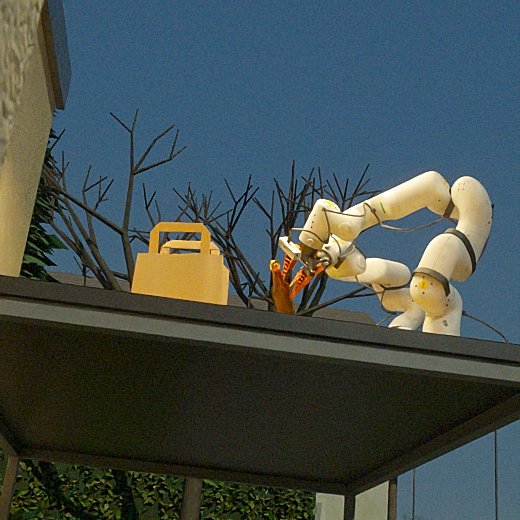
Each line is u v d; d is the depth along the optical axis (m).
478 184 2.240
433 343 1.570
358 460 2.692
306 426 2.289
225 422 2.341
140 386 2.044
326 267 2.638
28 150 3.640
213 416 2.283
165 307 1.526
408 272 2.940
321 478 3.107
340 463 2.775
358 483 3.025
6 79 0.336
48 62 3.819
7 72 0.336
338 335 1.550
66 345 1.768
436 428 2.162
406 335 1.568
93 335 1.682
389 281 2.890
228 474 3.150
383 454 2.558
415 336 1.570
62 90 4.047
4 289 1.498
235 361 1.759
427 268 2.159
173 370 1.875
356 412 2.082
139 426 2.513
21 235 3.738
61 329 1.664
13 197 3.467
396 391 1.861
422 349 1.564
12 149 3.330
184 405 2.192
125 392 2.118
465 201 2.241
